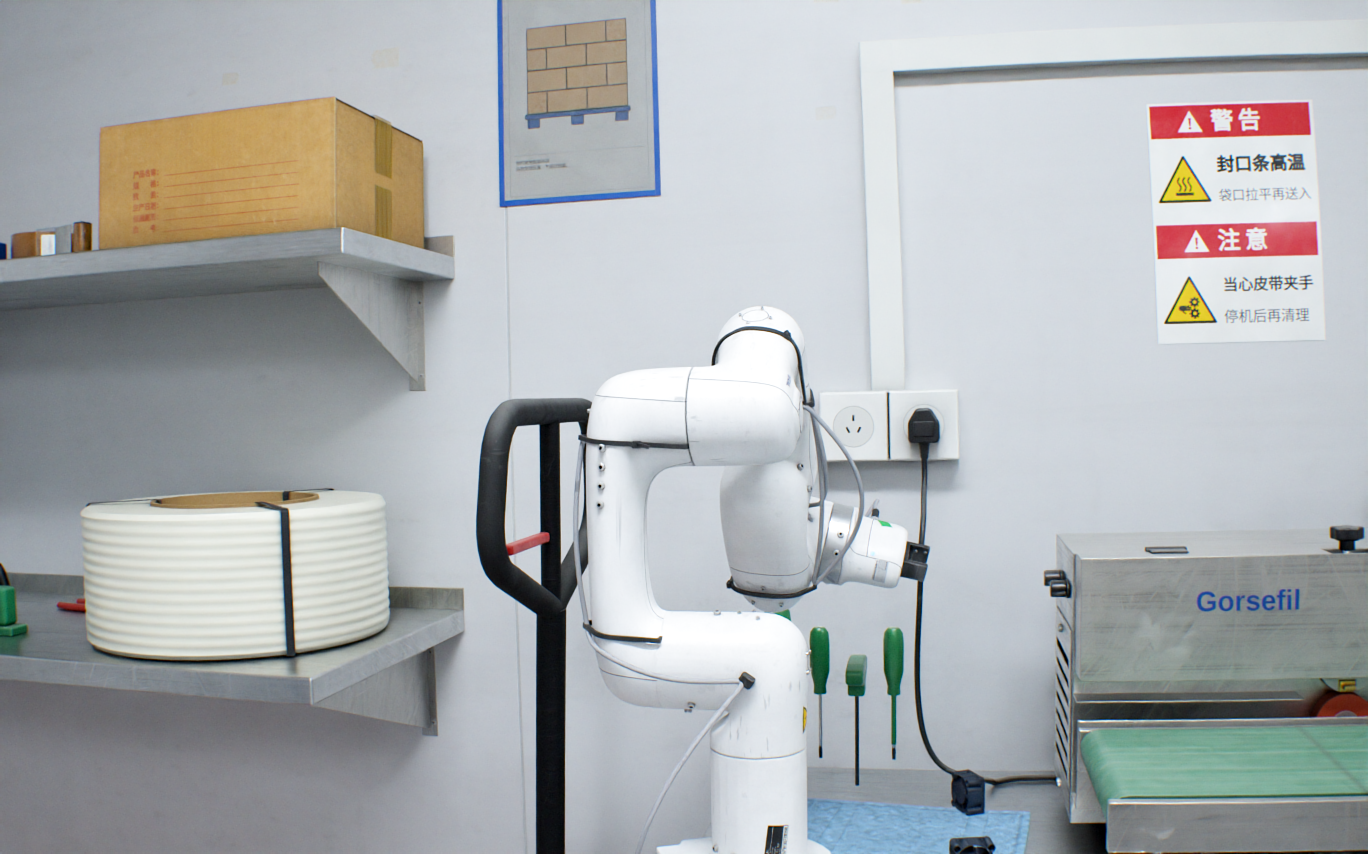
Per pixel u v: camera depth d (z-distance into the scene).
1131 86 1.406
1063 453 1.433
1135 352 1.411
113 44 1.748
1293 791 0.848
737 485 1.041
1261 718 1.081
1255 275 1.374
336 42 1.655
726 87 1.525
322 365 1.664
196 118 1.382
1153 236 1.403
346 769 1.665
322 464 1.666
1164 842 0.854
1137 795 0.871
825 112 1.496
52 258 1.401
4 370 1.803
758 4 1.513
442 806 1.631
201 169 1.381
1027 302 1.441
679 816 1.551
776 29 1.509
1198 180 1.388
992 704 1.455
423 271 1.516
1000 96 1.444
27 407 1.792
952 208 1.460
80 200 1.763
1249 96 1.372
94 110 1.757
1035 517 1.441
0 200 1.803
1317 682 1.068
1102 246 1.418
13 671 1.305
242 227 1.369
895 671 1.292
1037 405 1.439
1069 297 1.428
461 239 1.613
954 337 1.462
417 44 1.626
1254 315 1.375
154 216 1.396
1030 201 1.438
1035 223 1.437
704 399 0.926
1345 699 1.043
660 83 1.545
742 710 0.930
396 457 1.639
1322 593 1.025
